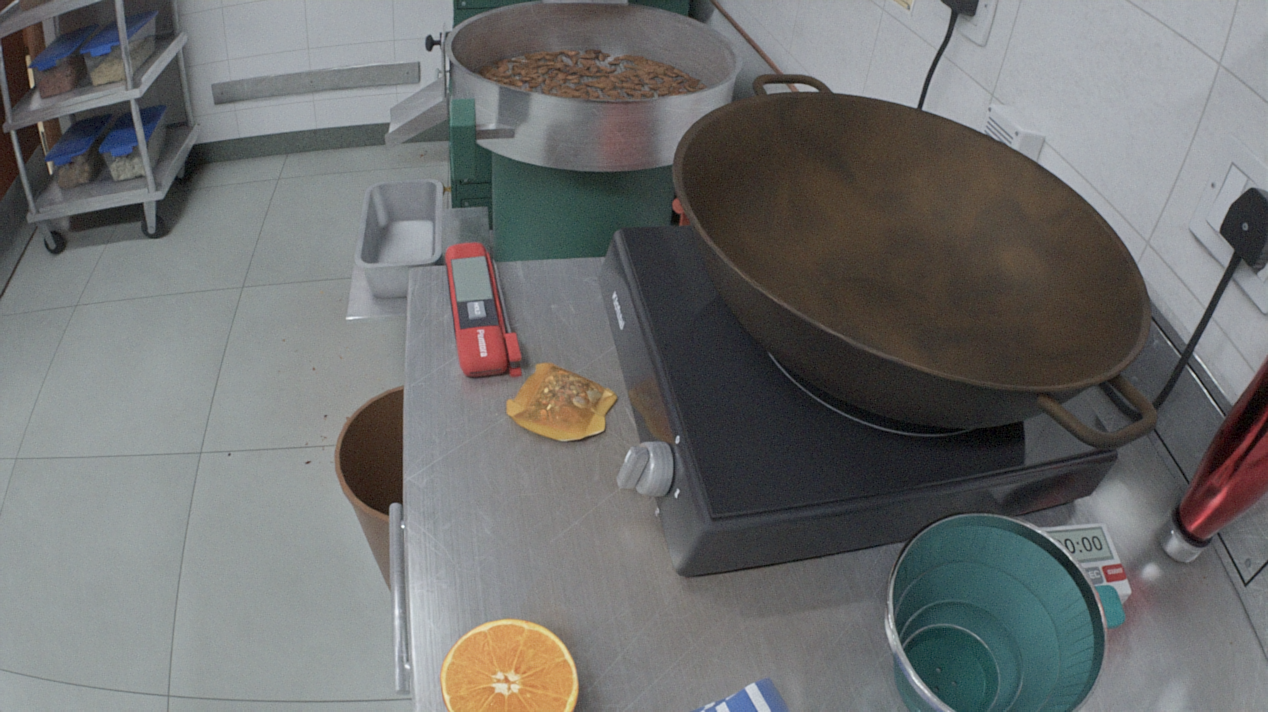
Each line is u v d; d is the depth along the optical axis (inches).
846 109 23.39
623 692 15.62
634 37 62.88
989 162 22.76
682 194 17.49
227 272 77.71
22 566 46.70
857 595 17.94
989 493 18.12
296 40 86.68
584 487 19.65
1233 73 17.91
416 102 55.87
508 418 21.10
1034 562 15.69
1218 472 16.58
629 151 48.64
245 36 84.01
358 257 56.19
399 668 19.70
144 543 51.84
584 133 47.21
